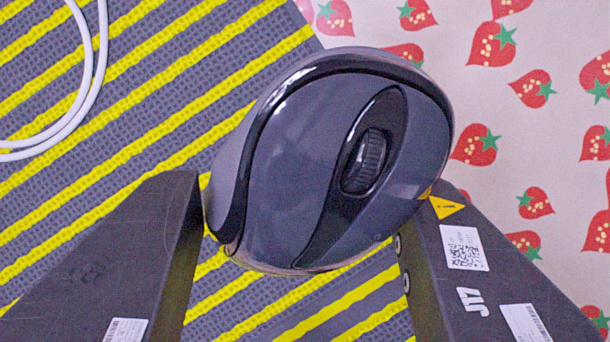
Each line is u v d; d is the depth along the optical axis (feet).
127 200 0.452
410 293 0.453
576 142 1.302
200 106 1.314
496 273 0.391
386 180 0.402
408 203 0.427
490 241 0.422
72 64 1.313
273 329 1.367
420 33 1.287
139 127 1.324
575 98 1.292
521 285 0.382
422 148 0.403
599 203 1.316
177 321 0.413
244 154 0.371
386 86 0.367
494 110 1.301
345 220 0.409
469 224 0.440
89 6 1.298
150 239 0.410
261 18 1.288
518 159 1.311
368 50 0.366
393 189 0.409
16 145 1.319
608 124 1.295
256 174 0.373
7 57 1.317
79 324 0.338
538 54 1.284
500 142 1.308
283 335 1.368
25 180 1.347
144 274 0.377
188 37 1.298
